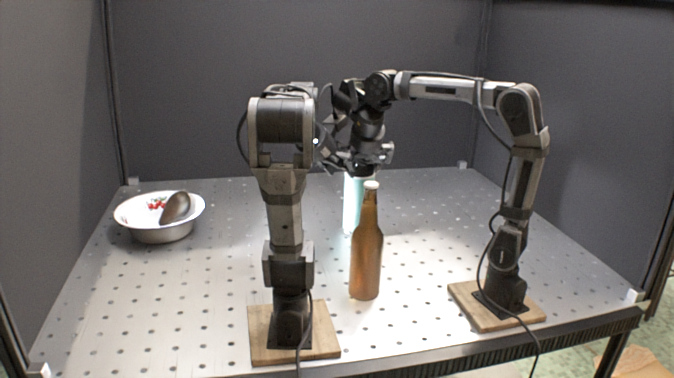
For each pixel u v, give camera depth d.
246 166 1.536
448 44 1.523
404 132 1.617
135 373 0.684
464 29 1.513
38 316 0.752
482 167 1.637
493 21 1.478
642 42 0.877
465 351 0.770
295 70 1.446
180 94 1.393
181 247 1.080
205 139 1.468
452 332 0.815
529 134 0.716
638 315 0.855
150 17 1.281
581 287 0.952
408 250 1.104
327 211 1.305
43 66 0.830
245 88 1.433
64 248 0.918
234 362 0.730
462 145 1.691
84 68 1.092
